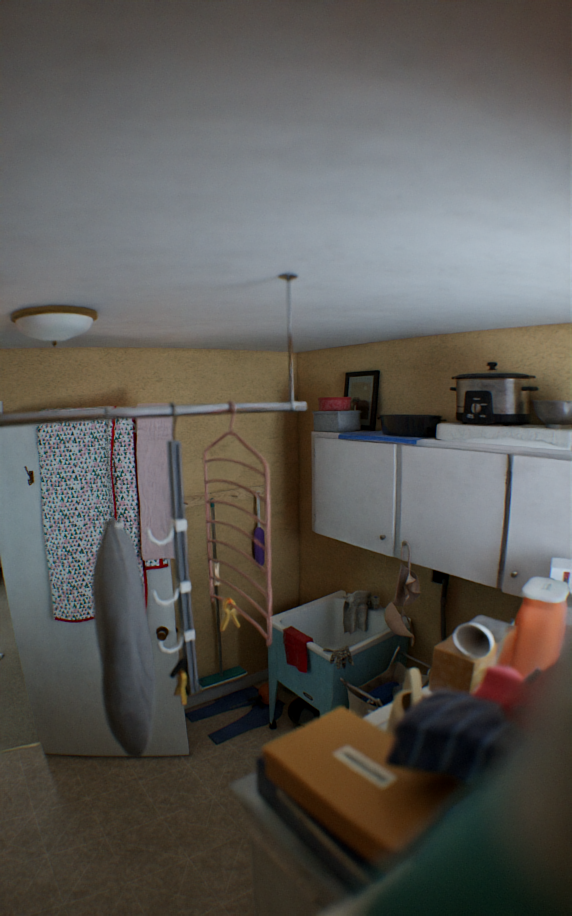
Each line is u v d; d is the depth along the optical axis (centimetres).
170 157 52.4
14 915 122.3
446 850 7.9
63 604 215.3
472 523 180.9
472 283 116.4
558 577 128.8
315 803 53.2
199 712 284.9
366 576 277.5
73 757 231.9
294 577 332.3
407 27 28.3
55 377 232.1
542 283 109.1
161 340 232.8
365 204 68.8
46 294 118.6
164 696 234.7
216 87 38.1
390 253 94.8
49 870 149.8
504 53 29.4
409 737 51.0
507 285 115.2
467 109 39.4
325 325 198.8
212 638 298.0
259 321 186.5
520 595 160.6
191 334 216.8
